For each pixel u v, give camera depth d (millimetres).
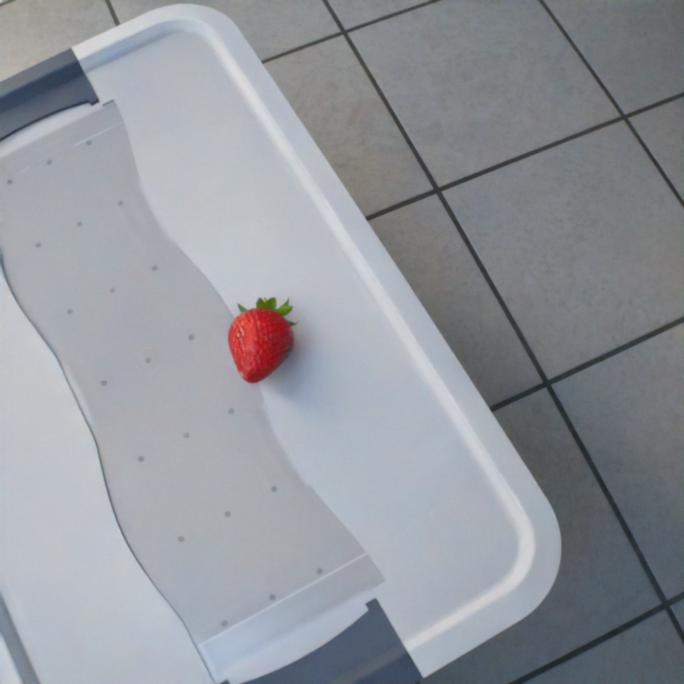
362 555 472
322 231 539
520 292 786
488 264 796
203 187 554
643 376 756
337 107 859
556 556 463
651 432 738
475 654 677
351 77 872
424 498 481
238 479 491
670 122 848
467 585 464
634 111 854
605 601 689
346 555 473
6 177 561
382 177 830
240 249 538
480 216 813
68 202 555
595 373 758
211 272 534
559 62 875
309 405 503
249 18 902
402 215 815
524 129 847
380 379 506
